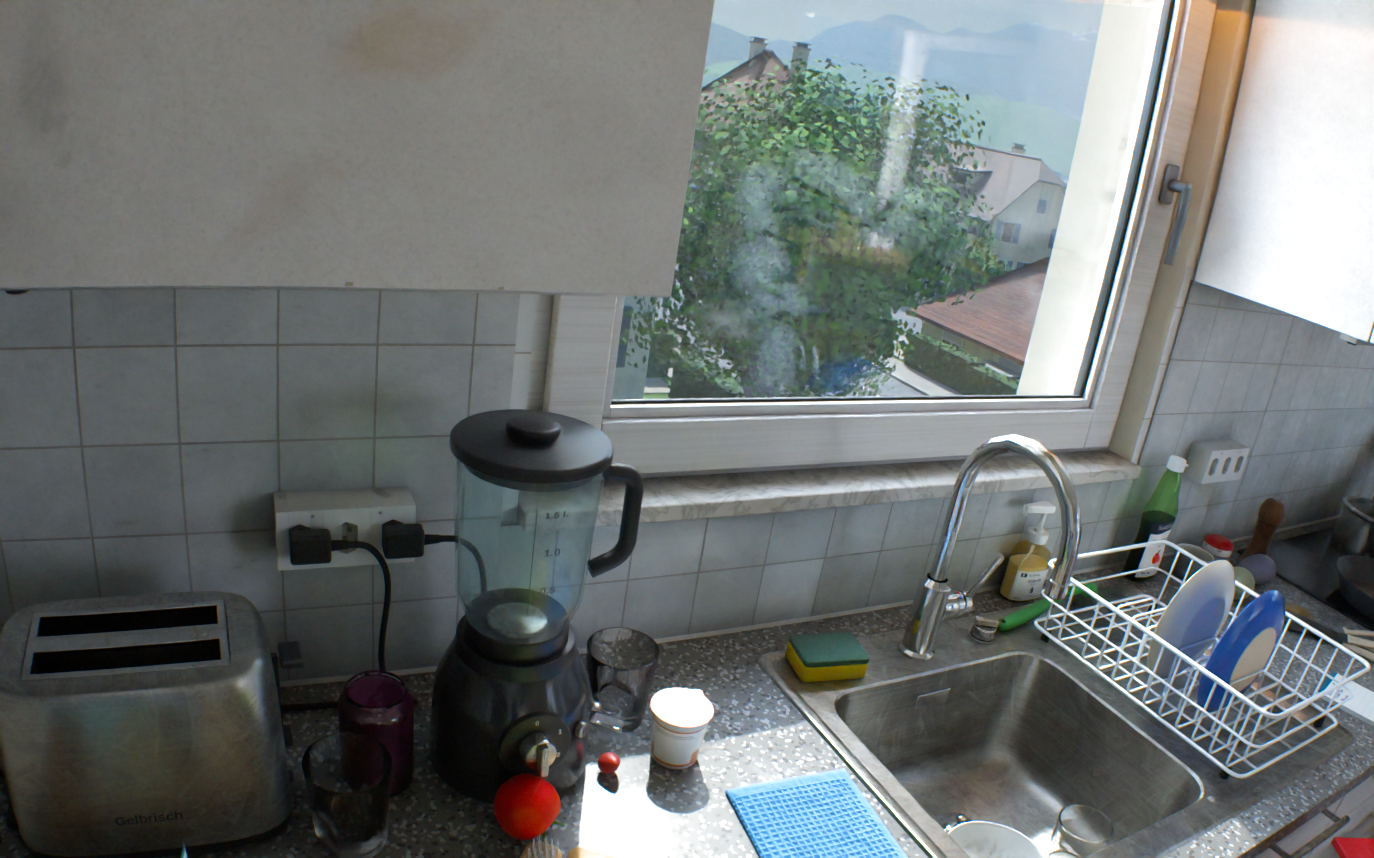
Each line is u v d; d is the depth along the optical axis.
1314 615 1.528
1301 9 1.197
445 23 0.496
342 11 0.468
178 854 0.721
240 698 0.710
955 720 1.284
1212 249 1.393
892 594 1.374
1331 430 1.884
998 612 1.398
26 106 0.410
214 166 0.469
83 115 0.426
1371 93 1.114
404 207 0.526
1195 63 1.305
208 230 0.481
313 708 0.959
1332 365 1.778
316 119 0.485
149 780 0.684
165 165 0.457
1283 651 1.385
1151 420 1.520
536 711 0.847
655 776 0.958
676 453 1.150
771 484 1.208
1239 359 1.583
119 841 0.688
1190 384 1.534
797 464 1.243
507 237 0.561
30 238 0.435
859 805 0.945
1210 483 1.691
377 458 0.944
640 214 0.594
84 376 0.779
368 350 0.898
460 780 0.866
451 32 0.499
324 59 0.474
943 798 1.243
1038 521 1.470
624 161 0.575
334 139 0.494
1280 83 1.249
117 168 0.445
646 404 1.129
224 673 0.707
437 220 0.538
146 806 0.690
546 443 0.804
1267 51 1.262
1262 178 1.298
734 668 1.172
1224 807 0.991
